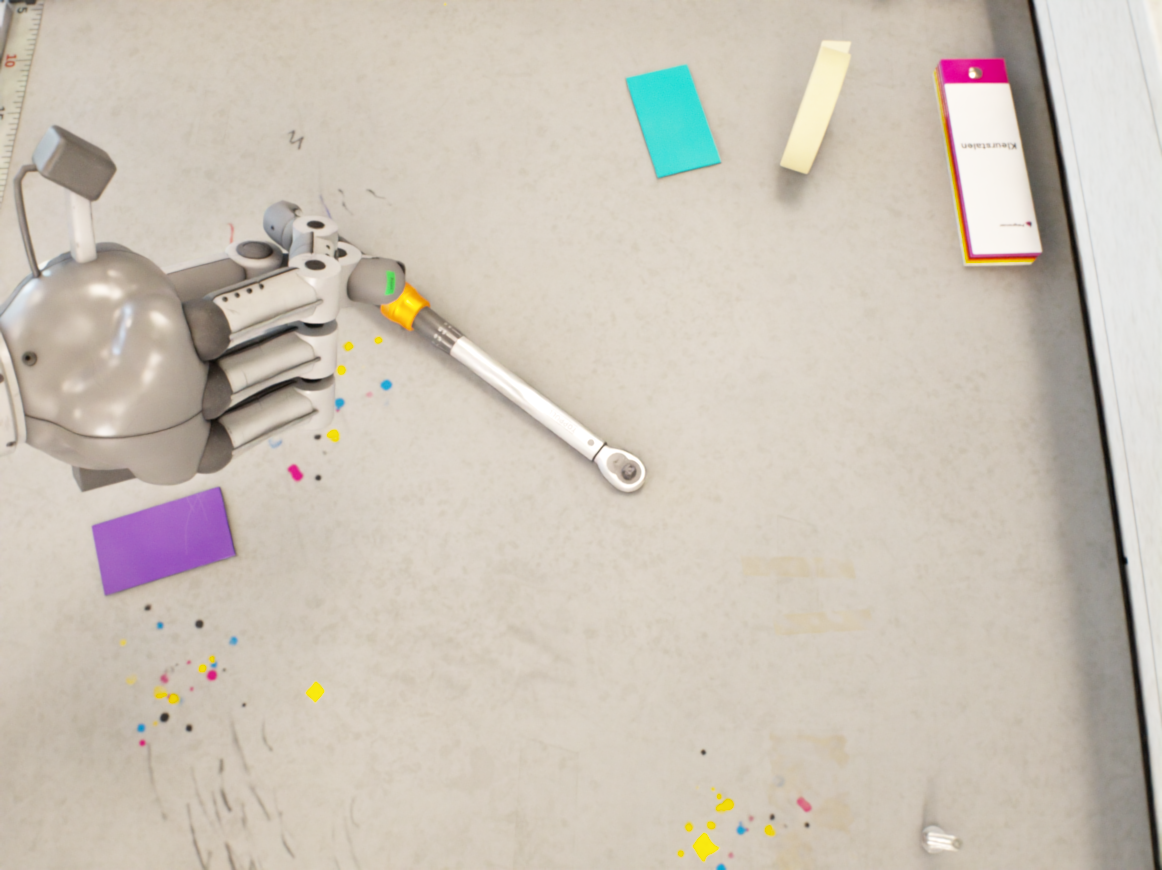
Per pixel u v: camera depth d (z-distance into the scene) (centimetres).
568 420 71.5
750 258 76.8
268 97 81.3
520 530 70.9
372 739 66.9
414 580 70.0
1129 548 59.5
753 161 79.2
